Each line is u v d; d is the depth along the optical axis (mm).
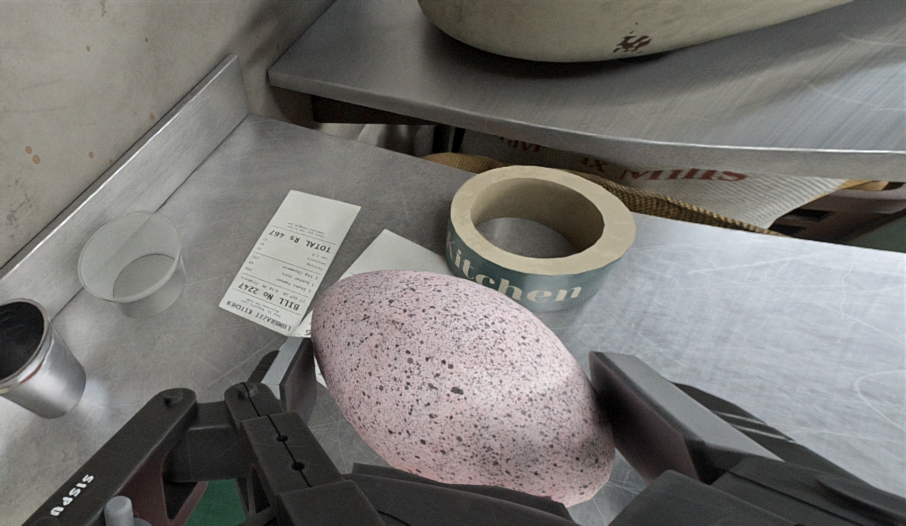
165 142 517
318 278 433
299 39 653
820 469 105
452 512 82
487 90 502
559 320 363
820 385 326
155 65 489
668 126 424
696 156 412
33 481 386
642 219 398
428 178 476
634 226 345
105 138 473
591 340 350
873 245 1012
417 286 143
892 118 396
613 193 722
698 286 362
